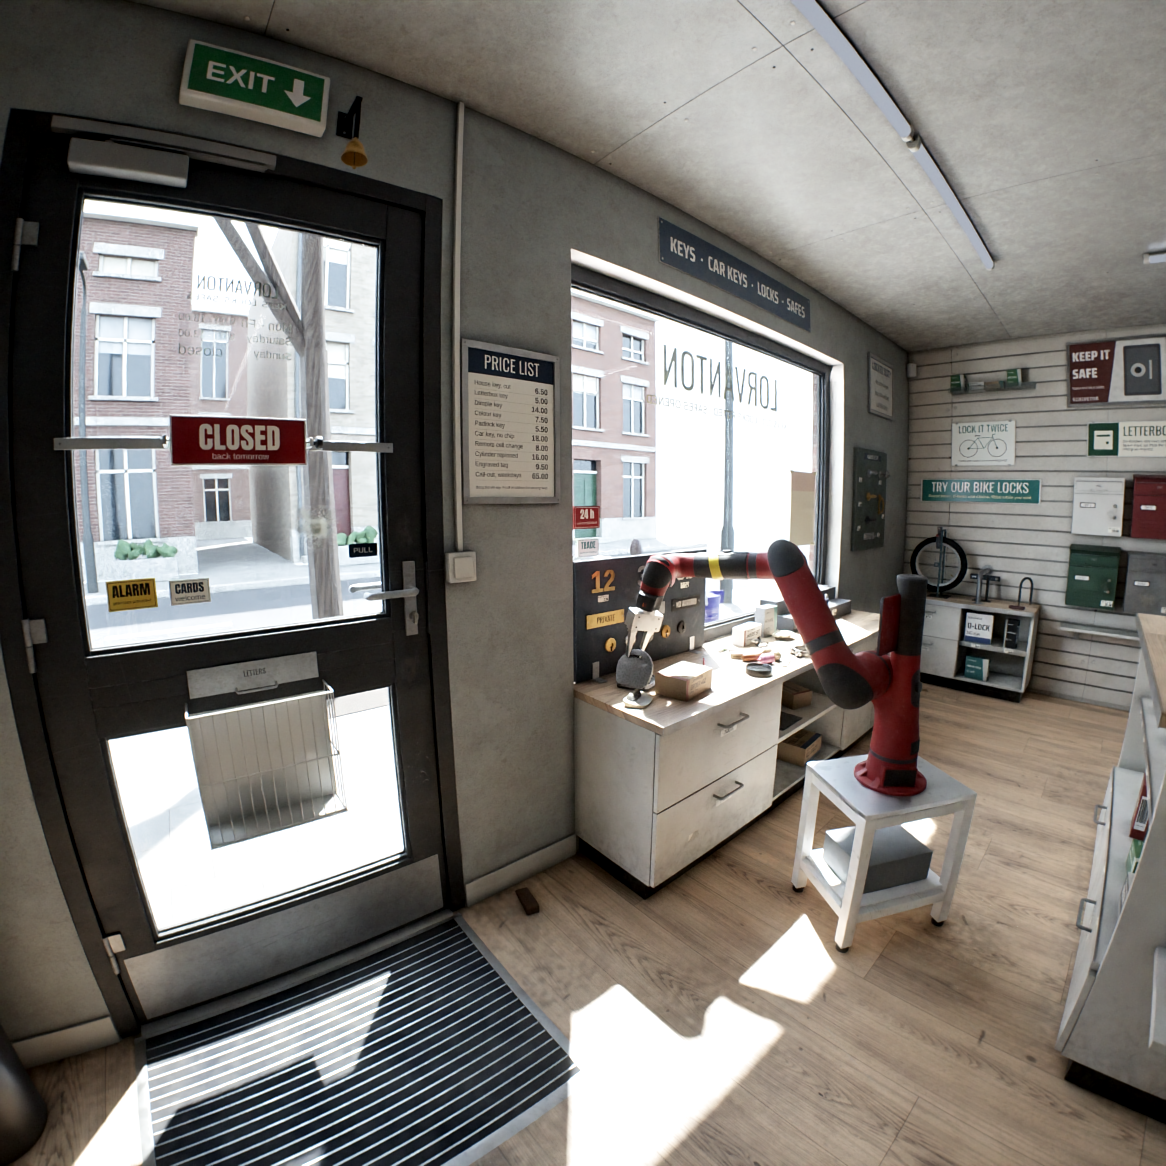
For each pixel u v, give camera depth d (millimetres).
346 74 1081
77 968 875
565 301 1584
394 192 1210
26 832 827
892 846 1407
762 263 2261
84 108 758
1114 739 2326
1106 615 2742
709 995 1200
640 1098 930
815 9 881
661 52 1092
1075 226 1604
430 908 1477
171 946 1020
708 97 1251
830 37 950
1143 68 814
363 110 1124
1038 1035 916
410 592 1302
